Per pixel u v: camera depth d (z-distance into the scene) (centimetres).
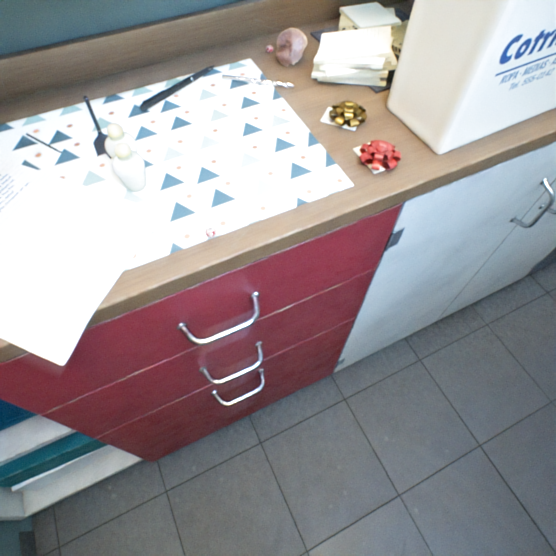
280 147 55.1
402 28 69.8
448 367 129.9
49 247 45.7
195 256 45.1
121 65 64.5
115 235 46.7
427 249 72.4
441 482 111.7
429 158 54.0
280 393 109.2
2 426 72.2
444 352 132.7
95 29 60.4
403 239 63.8
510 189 67.8
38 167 53.0
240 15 66.7
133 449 88.4
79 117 58.8
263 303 59.0
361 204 49.4
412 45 50.6
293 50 64.1
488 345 134.0
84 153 54.5
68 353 40.2
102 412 64.1
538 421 120.6
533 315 140.2
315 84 63.4
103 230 47.1
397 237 61.8
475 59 43.4
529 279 148.4
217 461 114.7
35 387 48.6
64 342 40.3
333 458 115.1
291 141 55.8
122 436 78.0
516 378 127.8
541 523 106.4
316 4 71.2
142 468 113.7
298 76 64.6
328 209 49.0
